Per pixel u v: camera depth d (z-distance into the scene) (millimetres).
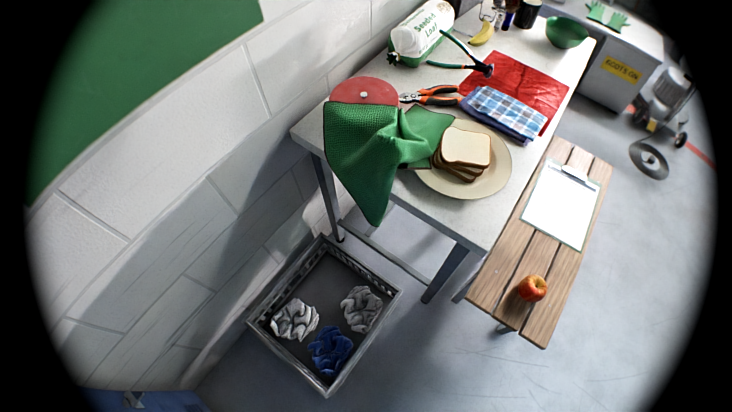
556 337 1190
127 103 295
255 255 978
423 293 1178
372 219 789
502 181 666
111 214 490
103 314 569
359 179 697
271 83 652
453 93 835
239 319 1118
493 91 822
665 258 1343
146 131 473
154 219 577
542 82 863
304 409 1078
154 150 504
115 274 554
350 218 1473
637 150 1687
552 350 1166
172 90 474
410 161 636
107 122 287
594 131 1757
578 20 1569
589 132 1752
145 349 739
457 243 713
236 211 784
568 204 995
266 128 715
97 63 248
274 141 764
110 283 553
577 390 1084
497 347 1180
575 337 1186
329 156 730
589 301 1259
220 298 934
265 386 1116
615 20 1555
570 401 1066
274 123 729
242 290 1025
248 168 737
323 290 1284
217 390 1103
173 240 649
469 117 789
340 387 1117
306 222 1160
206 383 1115
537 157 723
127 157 466
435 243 1406
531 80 866
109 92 273
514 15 1001
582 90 1861
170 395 855
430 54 925
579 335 1190
